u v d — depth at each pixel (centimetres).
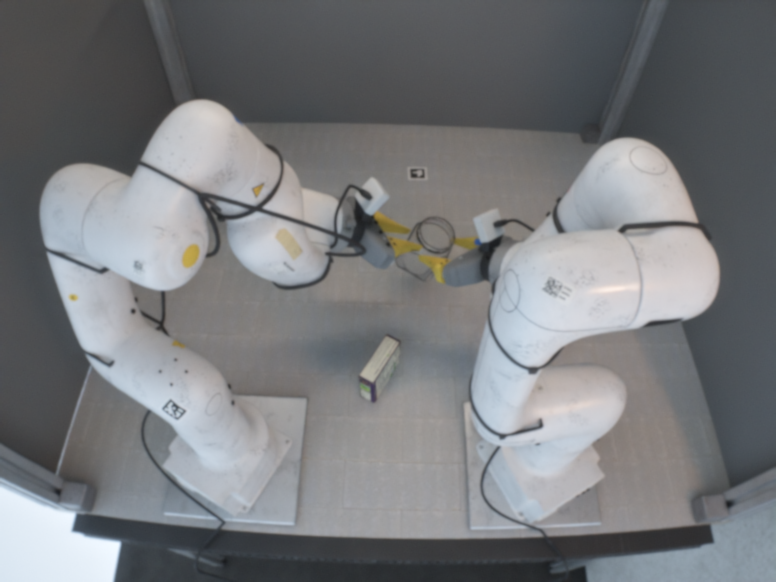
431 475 72.4
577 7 95.3
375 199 64.4
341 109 118.4
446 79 111.2
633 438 75.8
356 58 107.2
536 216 104.2
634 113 107.4
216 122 38.1
